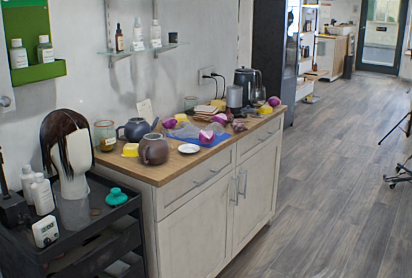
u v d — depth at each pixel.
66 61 1.348
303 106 5.308
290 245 2.285
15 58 1.108
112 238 1.188
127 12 1.549
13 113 1.208
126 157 1.454
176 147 1.550
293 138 4.082
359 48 8.048
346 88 6.458
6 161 1.220
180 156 1.466
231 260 2.157
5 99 0.997
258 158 2.011
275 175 2.303
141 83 1.725
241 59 4.025
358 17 7.835
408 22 7.212
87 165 1.231
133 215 1.317
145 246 1.356
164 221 1.381
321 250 2.226
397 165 3.387
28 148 1.287
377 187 2.983
